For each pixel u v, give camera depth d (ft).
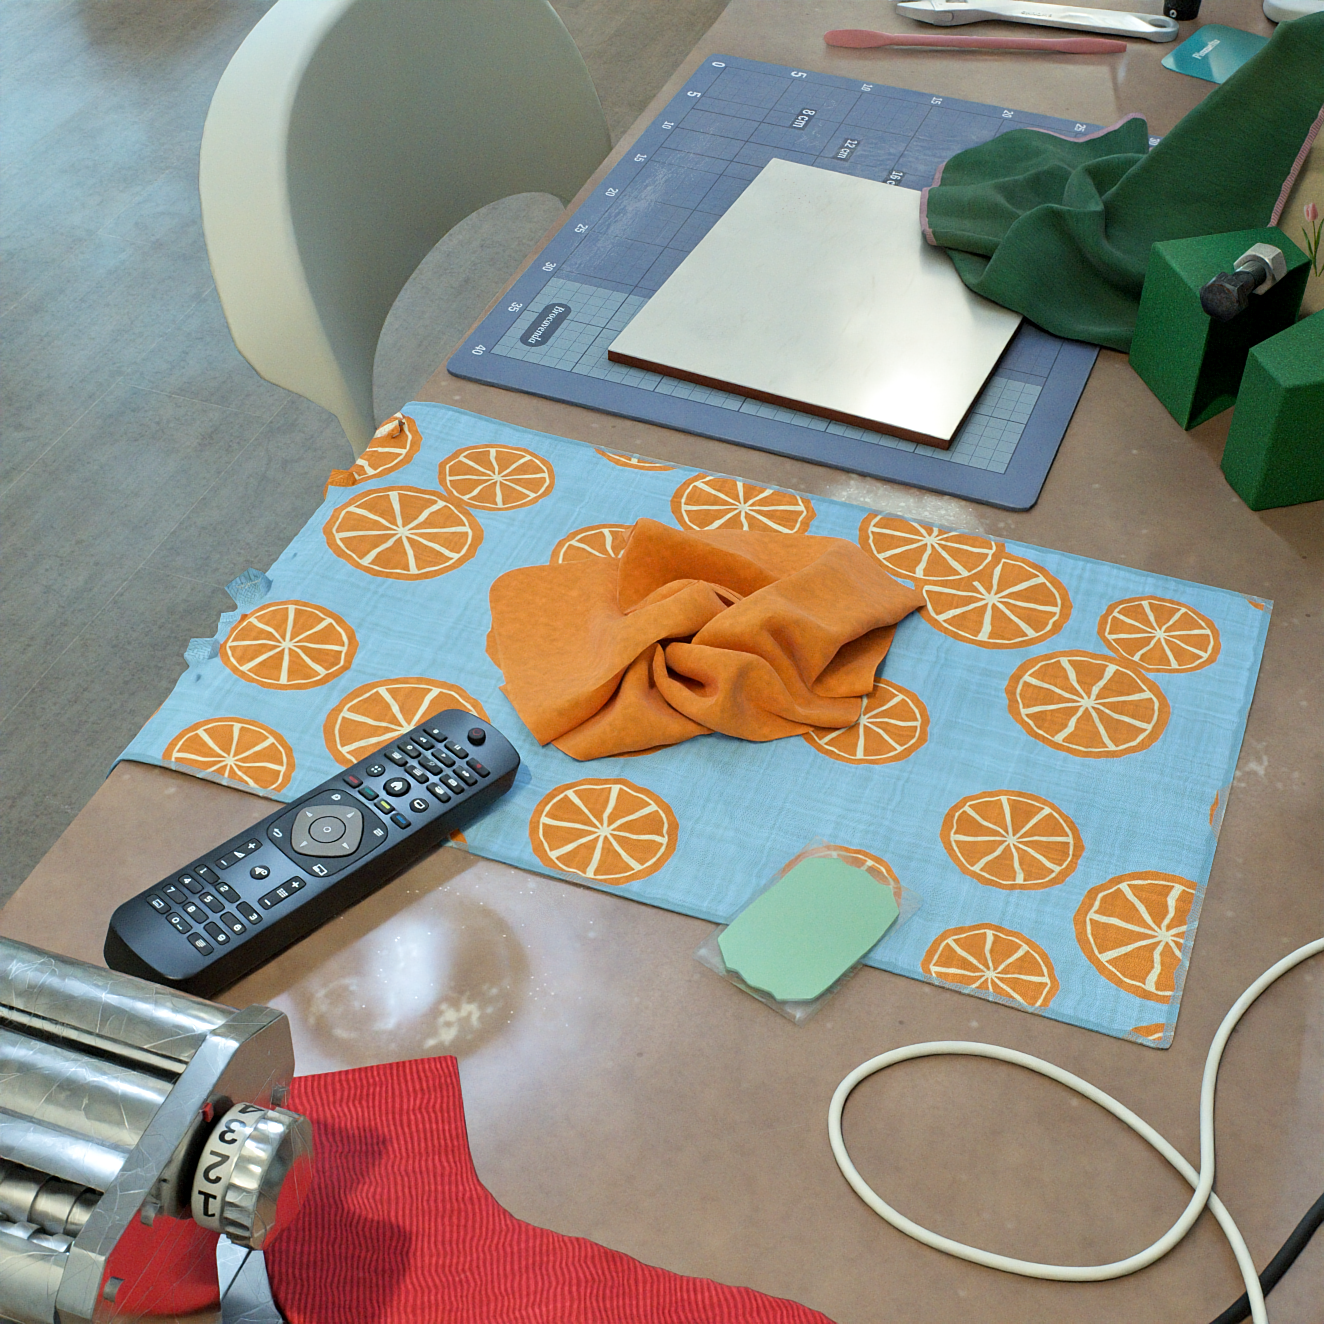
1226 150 3.790
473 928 2.785
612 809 2.952
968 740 3.078
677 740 3.039
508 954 2.753
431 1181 2.465
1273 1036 2.680
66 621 6.985
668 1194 2.478
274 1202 2.027
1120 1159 2.531
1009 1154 2.532
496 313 3.933
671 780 2.999
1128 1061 2.644
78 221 8.988
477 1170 2.497
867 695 3.148
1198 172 3.832
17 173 9.291
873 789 2.995
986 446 3.641
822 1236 2.439
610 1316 2.330
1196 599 3.343
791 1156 2.522
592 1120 2.555
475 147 4.918
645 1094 2.587
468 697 3.123
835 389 3.719
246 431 7.841
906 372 3.766
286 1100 2.221
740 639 3.071
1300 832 2.959
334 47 4.258
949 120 4.574
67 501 7.486
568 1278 2.351
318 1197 2.390
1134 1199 2.489
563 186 5.202
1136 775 3.033
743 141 4.478
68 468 7.637
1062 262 3.959
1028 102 4.671
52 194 9.158
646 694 3.059
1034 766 3.042
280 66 4.114
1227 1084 2.621
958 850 2.909
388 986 2.707
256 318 3.967
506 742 2.953
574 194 5.235
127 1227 1.931
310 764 3.007
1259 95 3.728
